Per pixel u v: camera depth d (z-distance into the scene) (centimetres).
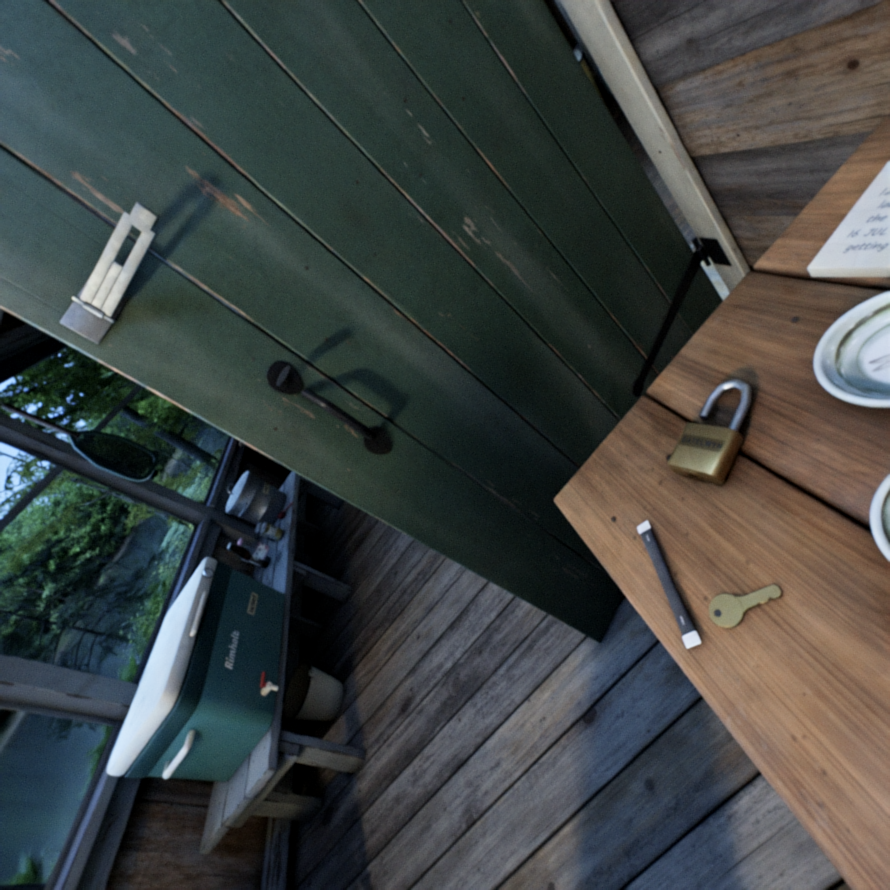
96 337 57.4
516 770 118.9
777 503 34.1
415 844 133.1
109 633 899.9
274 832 170.1
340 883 149.5
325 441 73.7
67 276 55.6
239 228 63.7
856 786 25.0
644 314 106.9
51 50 52.8
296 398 70.6
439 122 76.0
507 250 85.9
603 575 112.2
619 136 95.8
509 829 113.1
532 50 82.9
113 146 56.2
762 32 64.0
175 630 159.4
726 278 116.2
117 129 56.1
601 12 78.5
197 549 240.1
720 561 35.3
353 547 265.5
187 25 58.2
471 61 77.4
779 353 39.6
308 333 70.2
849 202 41.3
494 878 110.5
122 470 242.2
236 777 152.9
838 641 28.0
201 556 244.1
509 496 94.0
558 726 115.4
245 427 67.5
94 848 136.2
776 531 33.3
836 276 38.9
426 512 84.8
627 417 49.9
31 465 860.1
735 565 34.4
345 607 238.0
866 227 37.8
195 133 60.6
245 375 66.6
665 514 40.9
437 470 84.7
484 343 86.1
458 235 80.5
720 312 46.6
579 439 101.8
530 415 93.9
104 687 165.2
